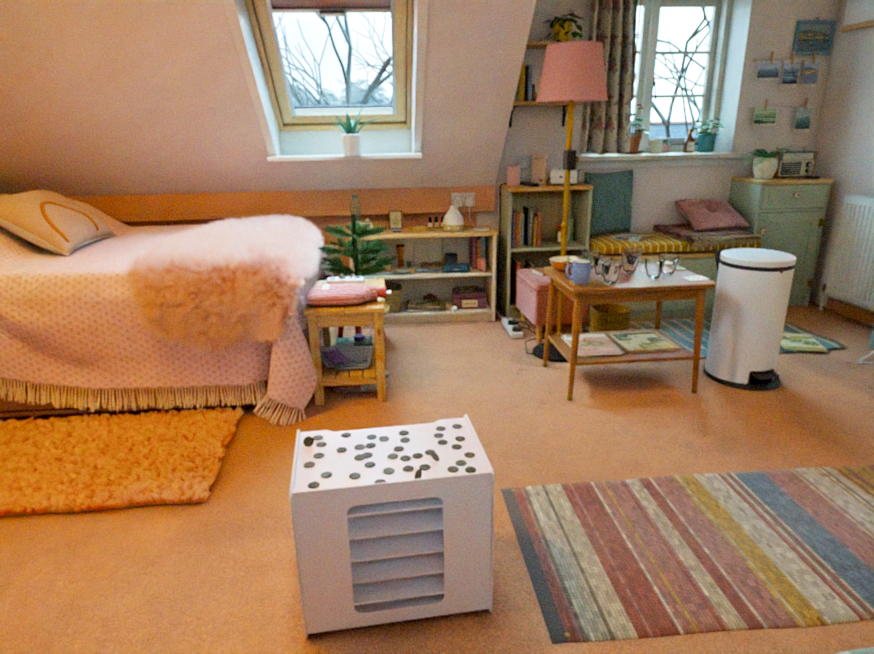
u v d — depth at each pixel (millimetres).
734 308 2672
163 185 3563
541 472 2088
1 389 2398
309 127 3461
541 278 3282
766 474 2042
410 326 3689
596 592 1536
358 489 1308
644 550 1686
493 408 2577
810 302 4030
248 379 2469
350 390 2756
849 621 1435
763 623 1430
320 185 3667
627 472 2078
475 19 2681
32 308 2302
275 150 3345
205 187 3607
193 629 1450
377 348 2577
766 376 2680
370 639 1412
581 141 3730
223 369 2451
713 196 3993
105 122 3081
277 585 1587
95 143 3211
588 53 2607
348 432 1567
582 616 1461
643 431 2357
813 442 2251
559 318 3121
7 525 1856
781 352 3129
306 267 2603
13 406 2483
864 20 3448
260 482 2060
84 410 2514
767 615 1454
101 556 1710
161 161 3374
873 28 3435
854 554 1654
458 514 1371
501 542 1736
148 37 2647
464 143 3415
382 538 1444
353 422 2476
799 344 3210
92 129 3118
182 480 2044
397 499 1332
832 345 3205
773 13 3657
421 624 1452
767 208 3705
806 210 3731
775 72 3733
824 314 3769
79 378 2421
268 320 2370
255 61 2891
